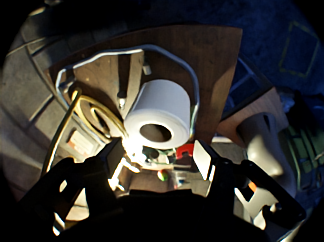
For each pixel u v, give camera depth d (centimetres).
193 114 32.3
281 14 44.1
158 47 19.8
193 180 98.1
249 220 56.6
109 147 8.4
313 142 60.6
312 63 58.6
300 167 74.6
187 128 22.3
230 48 18.1
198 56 20.8
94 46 20.8
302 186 60.2
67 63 24.2
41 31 20.4
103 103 35.8
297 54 63.1
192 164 68.4
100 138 59.3
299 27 42.1
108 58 23.2
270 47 72.4
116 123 41.1
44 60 26.7
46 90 30.6
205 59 21.0
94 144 61.0
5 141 13.0
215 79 24.0
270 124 41.1
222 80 23.9
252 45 77.9
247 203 5.2
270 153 35.5
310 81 74.8
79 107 38.5
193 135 39.9
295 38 52.8
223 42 17.6
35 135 26.3
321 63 50.0
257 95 40.5
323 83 64.0
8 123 14.7
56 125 36.7
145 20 78.8
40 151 27.8
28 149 22.5
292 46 60.4
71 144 44.4
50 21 22.2
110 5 55.6
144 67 22.6
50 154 14.1
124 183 93.0
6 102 13.6
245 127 48.9
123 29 79.7
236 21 66.5
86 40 46.7
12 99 16.0
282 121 45.8
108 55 22.6
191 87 26.8
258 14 54.7
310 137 66.1
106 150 7.9
